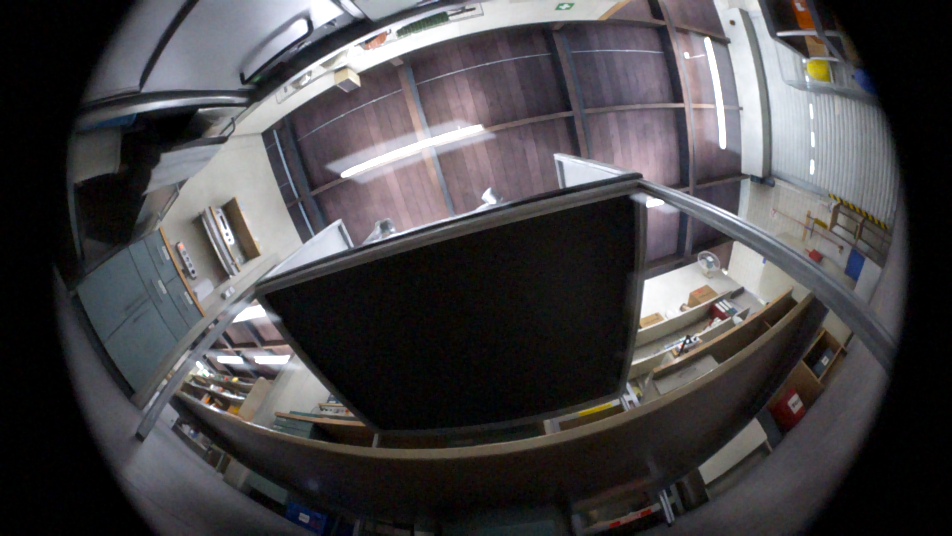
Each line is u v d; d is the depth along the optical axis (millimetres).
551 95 2410
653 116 2441
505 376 964
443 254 714
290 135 2299
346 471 226
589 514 875
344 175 2252
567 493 294
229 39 213
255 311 3126
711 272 2551
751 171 2215
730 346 1179
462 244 702
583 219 673
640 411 161
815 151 971
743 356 146
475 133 2427
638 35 1957
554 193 641
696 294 2107
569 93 2220
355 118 2460
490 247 707
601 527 672
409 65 2066
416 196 2914
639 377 1835
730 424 279
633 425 163
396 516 511
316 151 2592
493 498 272
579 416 1352
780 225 2010
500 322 829
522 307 803
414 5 453
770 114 1564
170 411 1390
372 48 1048
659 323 2001
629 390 1378
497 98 2435
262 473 430
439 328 837
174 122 384
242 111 529
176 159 352
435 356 902
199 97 301
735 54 1529
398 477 215
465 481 213
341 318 821
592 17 1559
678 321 2009
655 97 2324
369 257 684
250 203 1857
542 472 205
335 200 2889
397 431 1202
